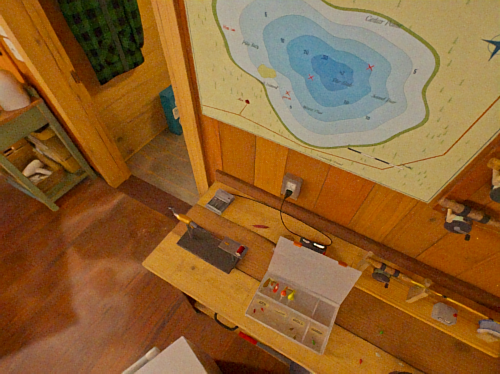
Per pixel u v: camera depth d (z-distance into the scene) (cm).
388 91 62.4
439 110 59.8
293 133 86.7
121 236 204.8
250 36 69.8
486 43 47.8
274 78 75.4
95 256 195.2
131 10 175.0
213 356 159.7
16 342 162.2
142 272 188.9
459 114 58.3
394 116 66.0
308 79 70.4
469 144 61.8
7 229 206.7
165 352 85.5
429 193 77.0
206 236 111.7
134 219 213.6
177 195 227.7
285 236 114.0
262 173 111.5
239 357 159.6
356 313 96.4
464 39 48.9
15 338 163.4
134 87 221.2
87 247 199.1
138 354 159.8
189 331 167.4
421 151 69.0
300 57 67.2
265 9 63.0
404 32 52.8
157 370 82.6
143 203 222.5
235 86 84.6
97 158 201.5
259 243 112.0
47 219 212.5
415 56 54.8
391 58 57.2
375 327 93.7
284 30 64.3
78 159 213.7
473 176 65.1
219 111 96.7
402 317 95.7
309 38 62.8
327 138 81.3
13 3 122.7
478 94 54.0
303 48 65.2
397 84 60.4
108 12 166.0
